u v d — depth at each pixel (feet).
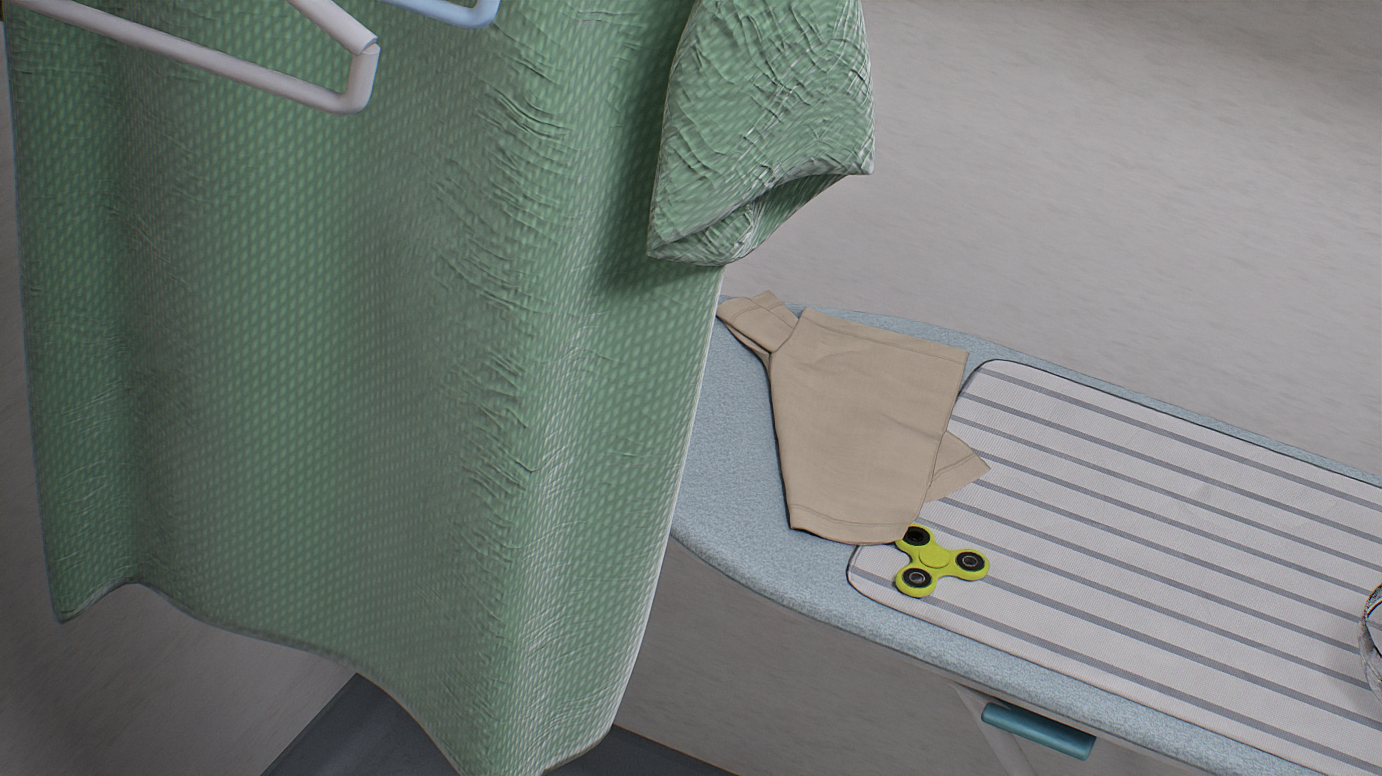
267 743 6.830
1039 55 5.271
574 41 2.886
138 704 5.907
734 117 2.871
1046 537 4.808
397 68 3.119
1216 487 5.078
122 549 3.940
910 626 4.485
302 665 6.875
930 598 4.563
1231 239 5.336
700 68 2.835
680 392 3.326
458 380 3.270
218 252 3.334
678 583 6.805
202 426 3.586
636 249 3.157
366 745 7.502
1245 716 4.399
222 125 3.181
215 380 3.506
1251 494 5.076
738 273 6.023
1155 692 4.420
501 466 3.285
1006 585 4.639
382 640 3.783
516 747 3.646
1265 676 4.515
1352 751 4.358
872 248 5.791
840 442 4.980
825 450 4.943
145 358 3.625
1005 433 5.134
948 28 5.332
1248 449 5.241
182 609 3.933
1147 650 4.528
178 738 6.215
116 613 5.612
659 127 3.043
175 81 3.163
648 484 3.454
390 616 3.731
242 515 3.694
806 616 4.549
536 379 3.180
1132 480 5.049
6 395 4.792
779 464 4.898
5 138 4.463
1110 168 5.364
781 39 2.805
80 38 3.273
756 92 2.854
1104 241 5.486
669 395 3.327
